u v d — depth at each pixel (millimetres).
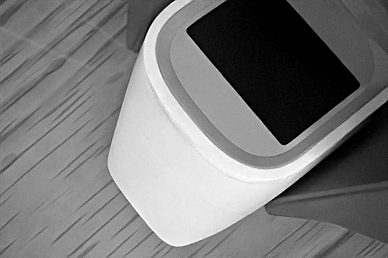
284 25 145
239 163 135
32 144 188
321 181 142
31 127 189
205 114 139
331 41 145
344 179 132
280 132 139
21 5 194
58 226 184
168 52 141
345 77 143
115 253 182
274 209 161
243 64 142
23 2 194
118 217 184
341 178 134
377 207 121
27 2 194
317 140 138
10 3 195
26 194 186
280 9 146
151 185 158
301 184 152
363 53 145
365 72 144
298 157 137
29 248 184
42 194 186
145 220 169
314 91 142
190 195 148
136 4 145
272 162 136
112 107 188
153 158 151
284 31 145
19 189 186
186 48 142
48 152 187
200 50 142
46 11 194
